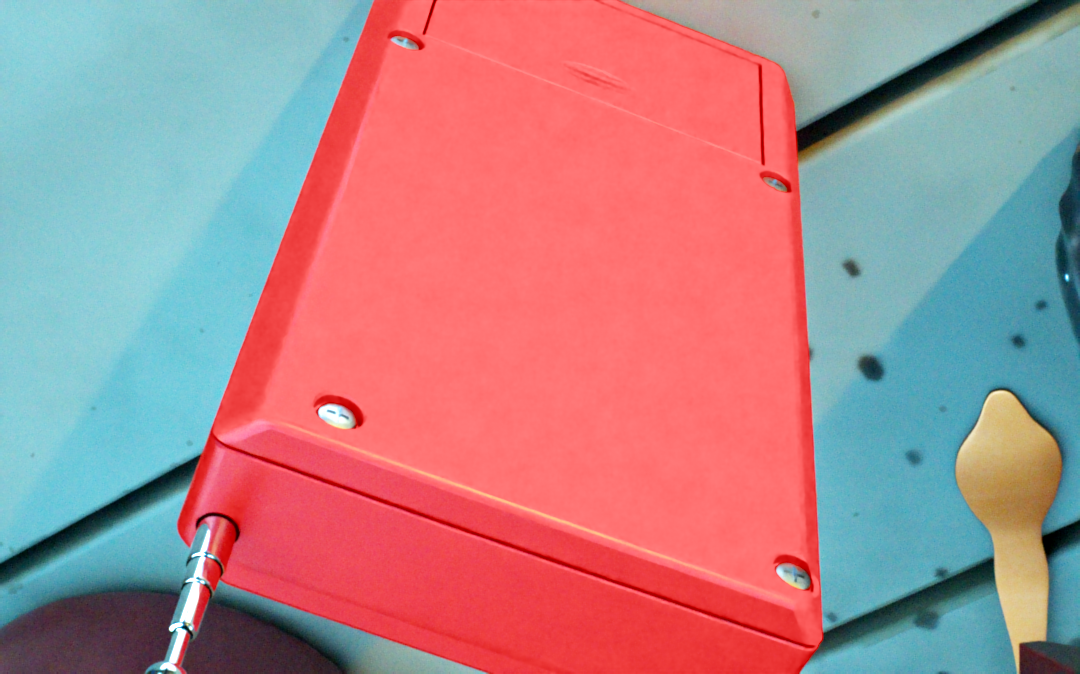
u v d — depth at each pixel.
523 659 0.187
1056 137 0.281
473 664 0.188
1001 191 0.287
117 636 0.329
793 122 0.272
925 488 0.320
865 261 0.296
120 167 0.298
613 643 0.185
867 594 0.335
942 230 0.292
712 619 0.182
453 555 0.180
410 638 0.187
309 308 0.189
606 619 0.183
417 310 0.195
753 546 0.185
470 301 0.200
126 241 0.305
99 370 0.321
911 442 0.315
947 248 0.293
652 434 0.193
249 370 0.182
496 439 0.183
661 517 0.183
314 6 0.279
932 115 0.281
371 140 0.218
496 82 0.240
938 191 0.288
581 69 0.252
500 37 0.251
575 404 0.192
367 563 0.182
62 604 0.343
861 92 0.280
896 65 0.277
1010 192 0.287
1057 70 0.275
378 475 0.176
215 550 0.176
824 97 0.281
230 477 0.177
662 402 0.198
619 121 0.244
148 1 0.281
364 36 0.245
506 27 0.254
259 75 0.286
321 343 0.185
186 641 0.168
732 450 0.196
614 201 0.228
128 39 0.285
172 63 0.286
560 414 0.190
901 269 0.296
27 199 0.302
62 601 0.344
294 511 0.179
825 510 0.325
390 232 0.205
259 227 0.302
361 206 0.206
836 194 0.290
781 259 0.232
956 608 0.335
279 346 0.183
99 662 0.323
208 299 0.310
